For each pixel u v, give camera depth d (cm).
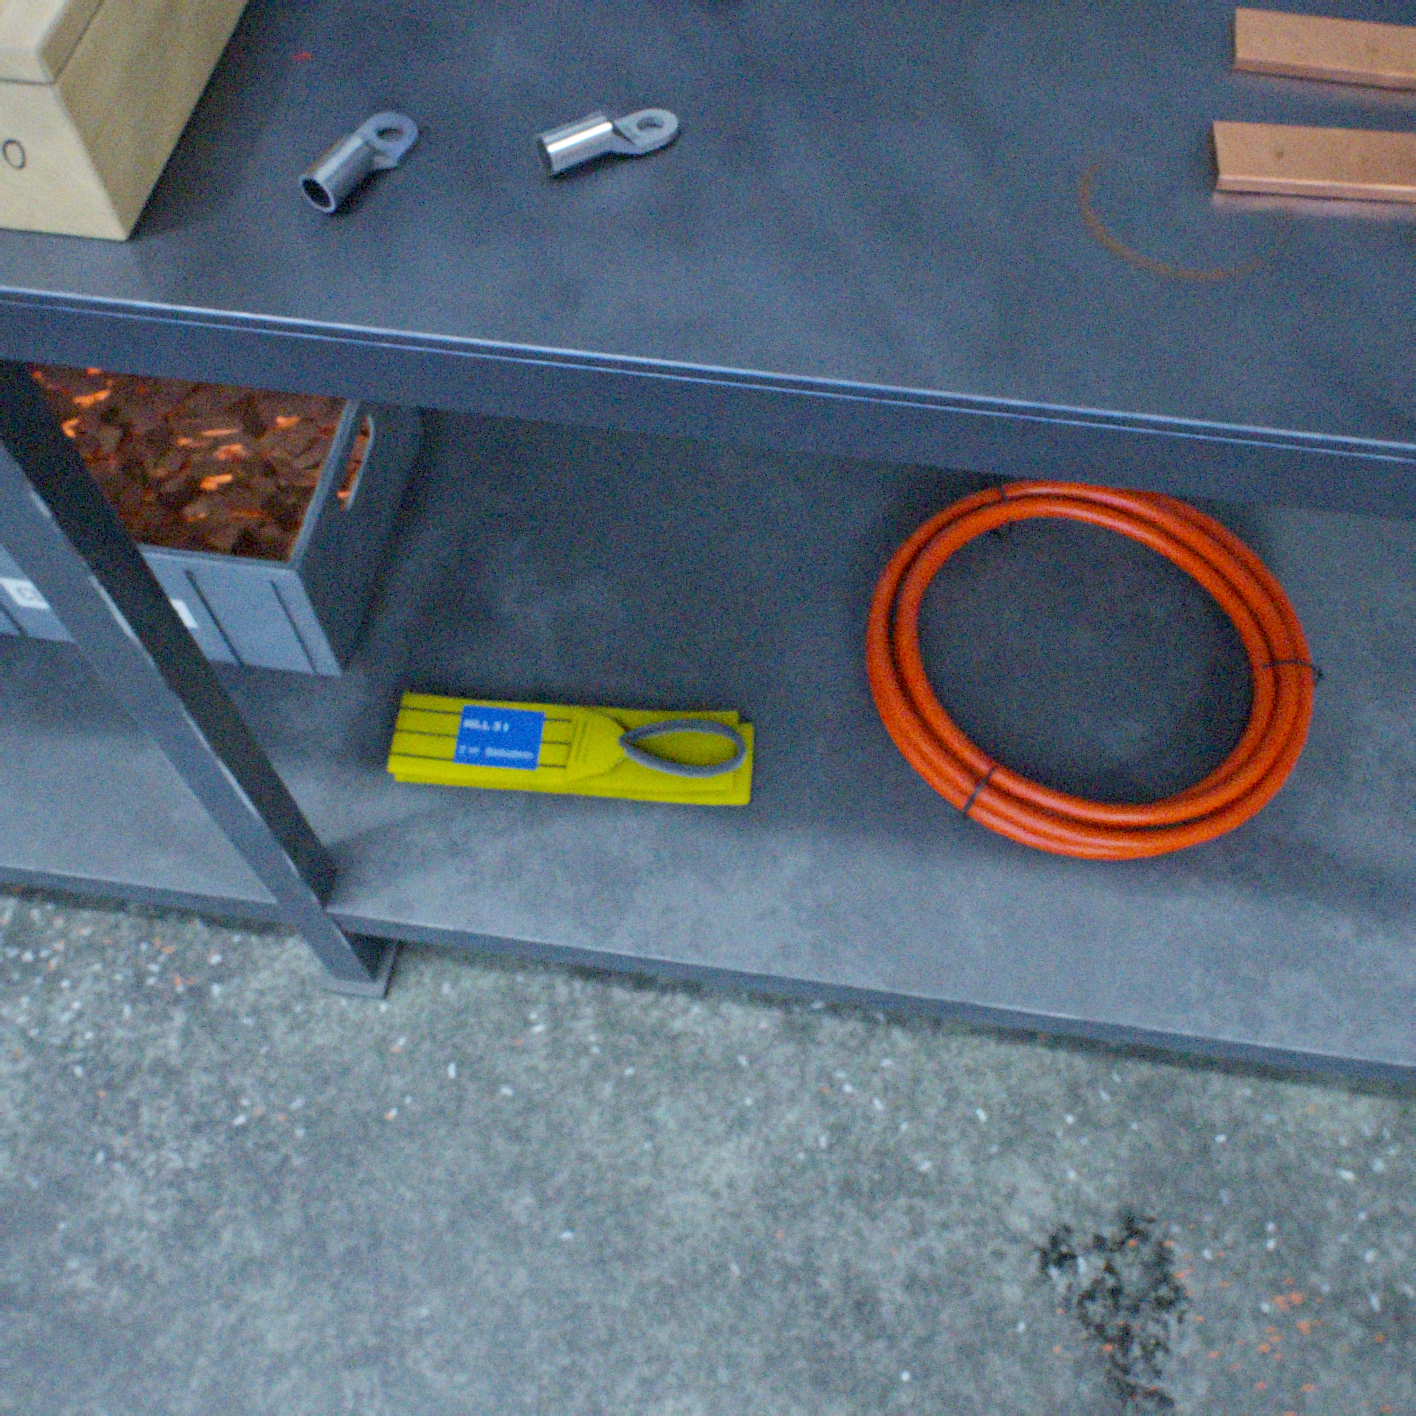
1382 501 44.4
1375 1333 111.7
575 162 47.4
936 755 110.3
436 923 107.9
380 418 120.0
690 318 44.7
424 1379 109.8
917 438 45.0
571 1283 113.4
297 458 122.2
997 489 123.6
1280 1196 117.0
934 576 124.5
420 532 126.8
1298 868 110.4
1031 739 116.2
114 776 114.2
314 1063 122.4
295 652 116.3
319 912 108.4
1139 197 47.6
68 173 43.9
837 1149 118.8
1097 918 108.3
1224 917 108.3
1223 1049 106.7
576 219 46.9
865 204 47.4
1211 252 46.2
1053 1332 111.6
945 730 111.0
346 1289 113.1
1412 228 46.8
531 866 110.3
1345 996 105.2
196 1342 111.1
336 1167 117.9
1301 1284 113.5
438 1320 112.0
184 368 47.4
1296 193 47.5
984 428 44.1
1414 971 106.2
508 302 45.0
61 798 113.2
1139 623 122.1
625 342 44.1
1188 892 109.4
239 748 87.6
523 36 51.9
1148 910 108.6
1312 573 124.8
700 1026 124.1
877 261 46.0
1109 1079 121.8
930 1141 119.1
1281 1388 109.7
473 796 113.4
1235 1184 117.4
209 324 45.3
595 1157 118.4
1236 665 119.9
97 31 42.9
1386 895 109.3
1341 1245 115.0
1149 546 123.3
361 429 123.5
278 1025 124.1
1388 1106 120.7
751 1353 110.8
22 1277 113.5
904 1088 121.4
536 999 125.3
